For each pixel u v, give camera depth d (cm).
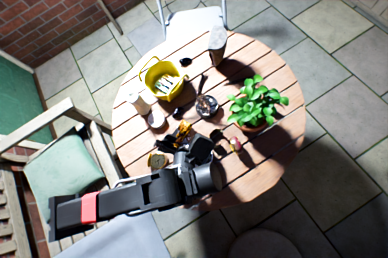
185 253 119.7
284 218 116.8
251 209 121.4
